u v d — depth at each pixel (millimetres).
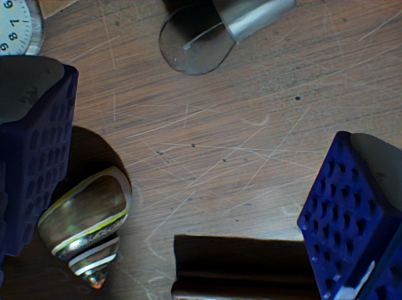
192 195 191
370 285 71
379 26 151
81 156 189
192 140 179
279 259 201
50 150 73
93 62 169
